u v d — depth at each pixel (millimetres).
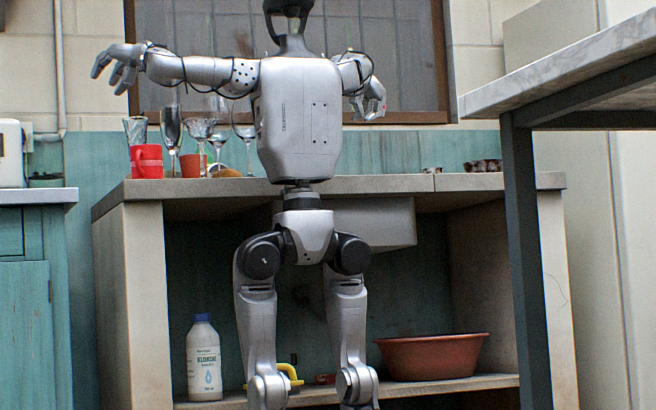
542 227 3096
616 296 3129
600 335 3210
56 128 3223
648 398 3045
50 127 3217
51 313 2590
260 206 3036
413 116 3600
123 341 2756
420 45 4027
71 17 3269
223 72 2567
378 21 3977
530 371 1817
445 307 3581
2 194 2568
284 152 2574
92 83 3271
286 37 2649
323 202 2961
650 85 1718
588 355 3271
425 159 3609
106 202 2942
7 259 2590
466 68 3695
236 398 2920
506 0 3772
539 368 1823
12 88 3192
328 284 2690
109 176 3259
